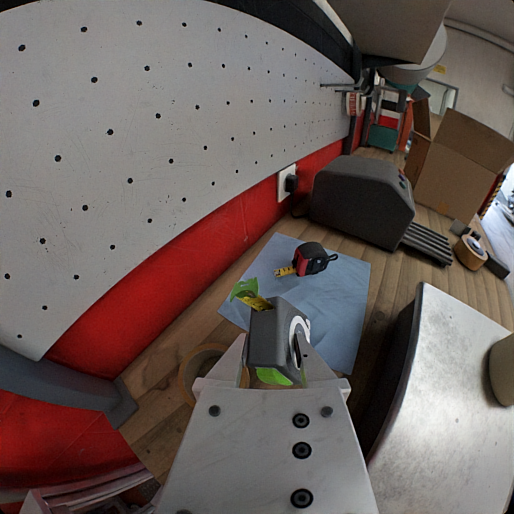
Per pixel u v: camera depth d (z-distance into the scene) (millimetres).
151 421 174
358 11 138
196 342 270
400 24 124
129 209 150
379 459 75
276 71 204
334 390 74
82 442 151
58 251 102
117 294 190
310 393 75
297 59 220
